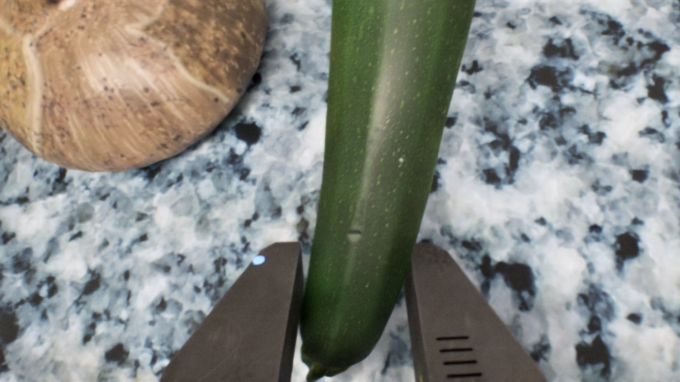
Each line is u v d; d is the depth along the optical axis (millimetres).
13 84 238
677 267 230
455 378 121
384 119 136
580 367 222
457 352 128
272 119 303
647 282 230
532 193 256
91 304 277
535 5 300
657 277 230
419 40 131
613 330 225
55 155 256
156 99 240
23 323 280
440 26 132
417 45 131
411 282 160
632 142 257
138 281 277
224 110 271
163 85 239
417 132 139
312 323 159
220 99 262
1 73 240
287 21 331
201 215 286
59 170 317
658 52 274
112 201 301
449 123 280
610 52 279
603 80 273
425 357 127
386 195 141
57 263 291
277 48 323
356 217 143
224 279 269
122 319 270
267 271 157
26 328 279
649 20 283
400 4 128
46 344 273
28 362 270
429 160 147
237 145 300
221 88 259
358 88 138
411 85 134
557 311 232
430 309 142
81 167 264
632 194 247
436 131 145
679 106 260
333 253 149
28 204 312
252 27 270
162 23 236
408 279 169
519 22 298
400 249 150
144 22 233
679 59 270
